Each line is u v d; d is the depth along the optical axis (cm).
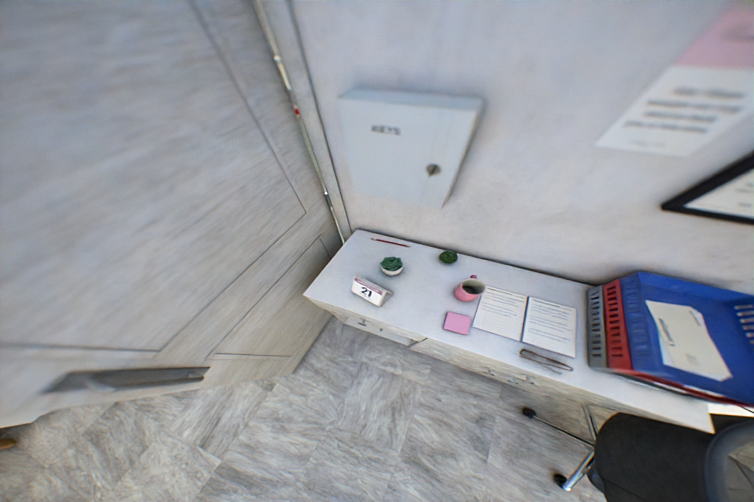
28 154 27.6
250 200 59.2
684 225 52.2
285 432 125.9
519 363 67.0
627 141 41.6
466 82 41.9
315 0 38.8
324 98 54.2
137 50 31.7
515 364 66.9
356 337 156.6
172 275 49.6
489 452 117.7
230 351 79.0
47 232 31.5
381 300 75.7
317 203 87.2
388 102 43.7
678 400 60.2
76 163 31.2
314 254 102.6
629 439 75.5
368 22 39.0
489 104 43.8
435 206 64.9
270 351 105.3
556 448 117.7
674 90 34.0
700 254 57.5
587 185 51.5
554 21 32.1
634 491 67.7
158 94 35.4
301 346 138.2
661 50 31.2
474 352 69.5
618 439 79.0
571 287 81.6
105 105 31.2
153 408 135.2
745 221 45.1
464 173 59.7
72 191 31.9
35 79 25.9
